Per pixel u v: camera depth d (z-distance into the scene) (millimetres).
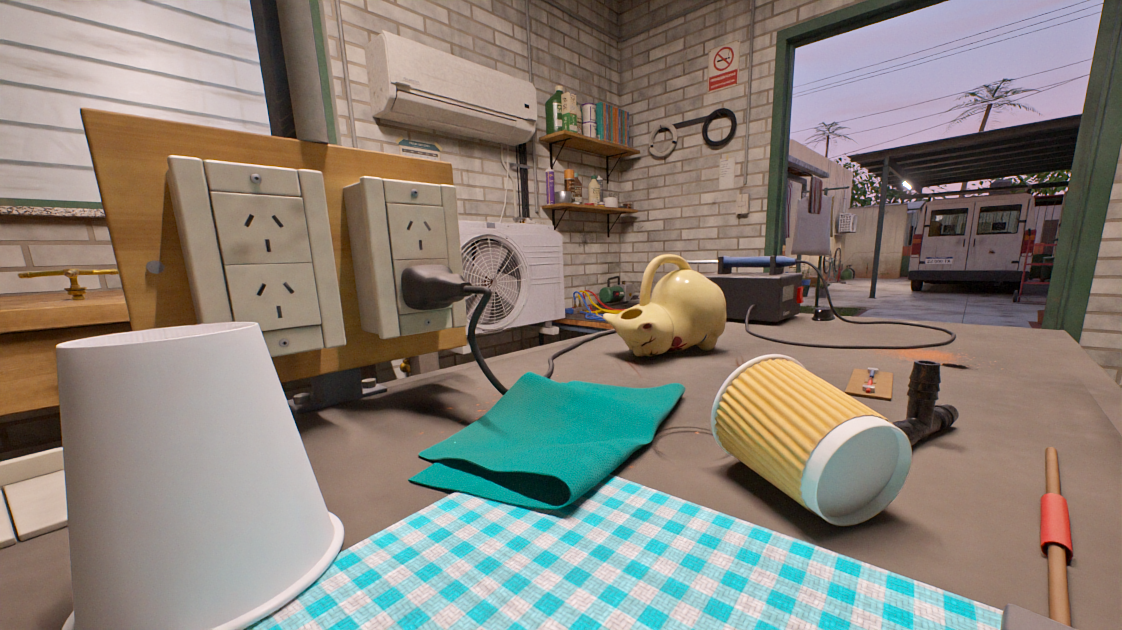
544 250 2194
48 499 210
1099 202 1720
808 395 187
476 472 227
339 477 232
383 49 1736
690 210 2894
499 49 2332
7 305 911
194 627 129
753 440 197
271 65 294
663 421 296
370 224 297
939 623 130
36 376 865
